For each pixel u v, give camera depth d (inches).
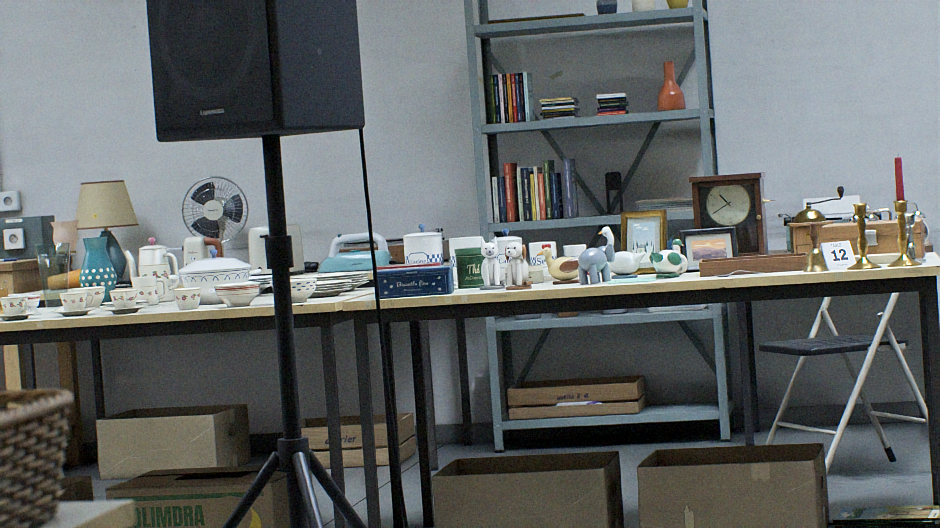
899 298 336.60
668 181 342.01
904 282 225.80
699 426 342.53
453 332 349.15
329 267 321.00
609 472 241.70
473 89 331.62
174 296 266.90
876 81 335.70
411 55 348.29
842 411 338.52
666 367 343.41
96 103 357.88
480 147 331.84
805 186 338.33
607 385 331.09
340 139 350.96
